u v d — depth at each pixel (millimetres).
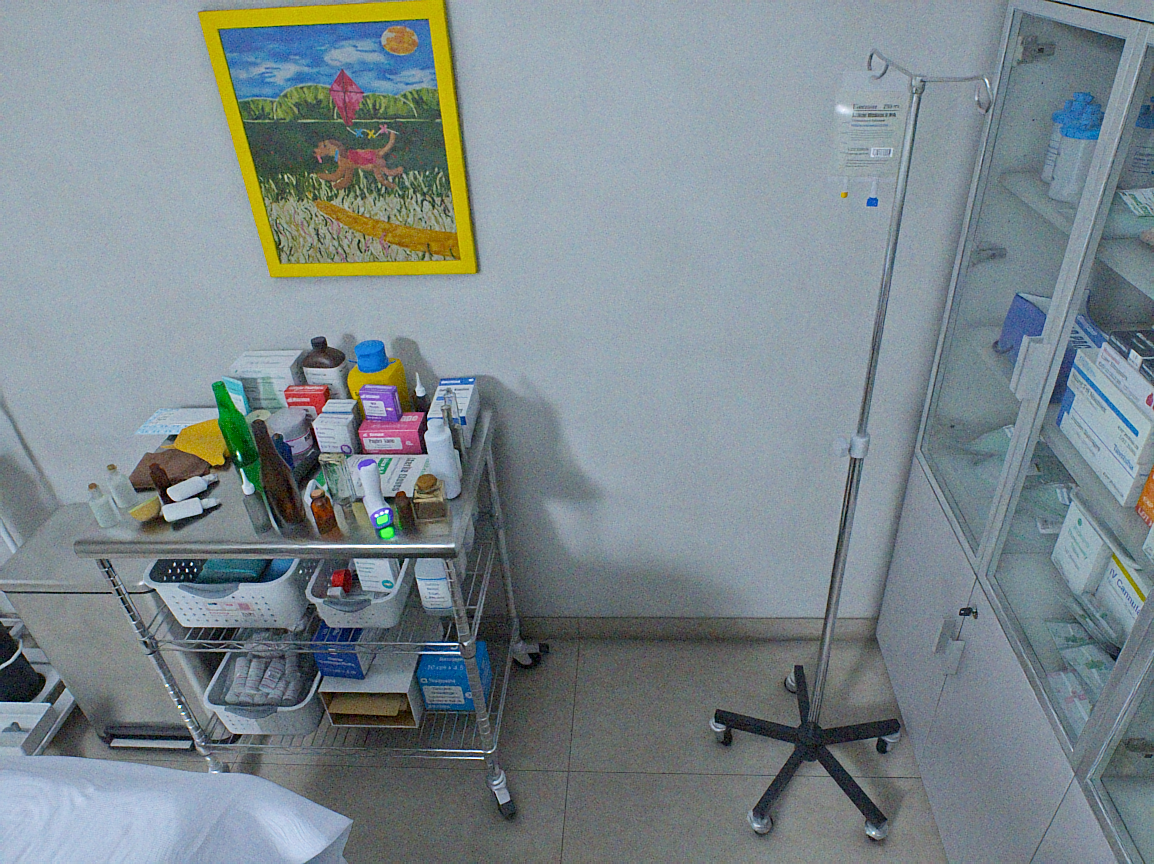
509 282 1721
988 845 1476
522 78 1484
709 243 1642
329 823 873
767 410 1862
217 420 1784
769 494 2002
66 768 883
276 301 1784
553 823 1872
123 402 1973
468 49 1462
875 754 1967
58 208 1691
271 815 846
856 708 2083
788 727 1908
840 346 1755
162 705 2020
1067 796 1189
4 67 1532
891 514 2012
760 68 1447
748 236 1628
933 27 1390
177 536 1496
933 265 1636
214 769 1921
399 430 1654
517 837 1849
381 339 1822
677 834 1830
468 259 1674
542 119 1524
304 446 1700
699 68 1454
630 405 1879
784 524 2054
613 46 1443
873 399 1826
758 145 1524
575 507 2068
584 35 1436
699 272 1679
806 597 2197
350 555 1459
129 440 2040
